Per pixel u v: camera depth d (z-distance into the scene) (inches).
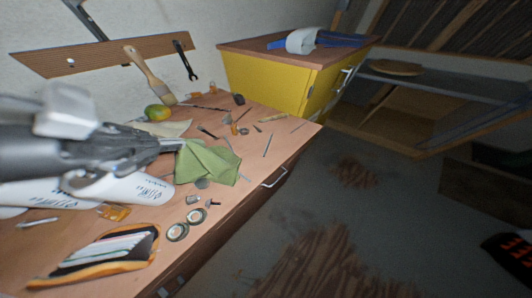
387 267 33.11
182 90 23.05
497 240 35.80
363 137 61.79
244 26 23.52
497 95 33.28
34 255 9.68
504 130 54.70
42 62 12.04
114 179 7.56
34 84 13.04
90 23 12.57
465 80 39.16
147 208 11.79
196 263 21.22
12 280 8.83
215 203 11.74
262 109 21.98
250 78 23.59
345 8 33.58
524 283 30.38
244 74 23.70
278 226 39.09
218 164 11.92
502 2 33.02
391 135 56.97
